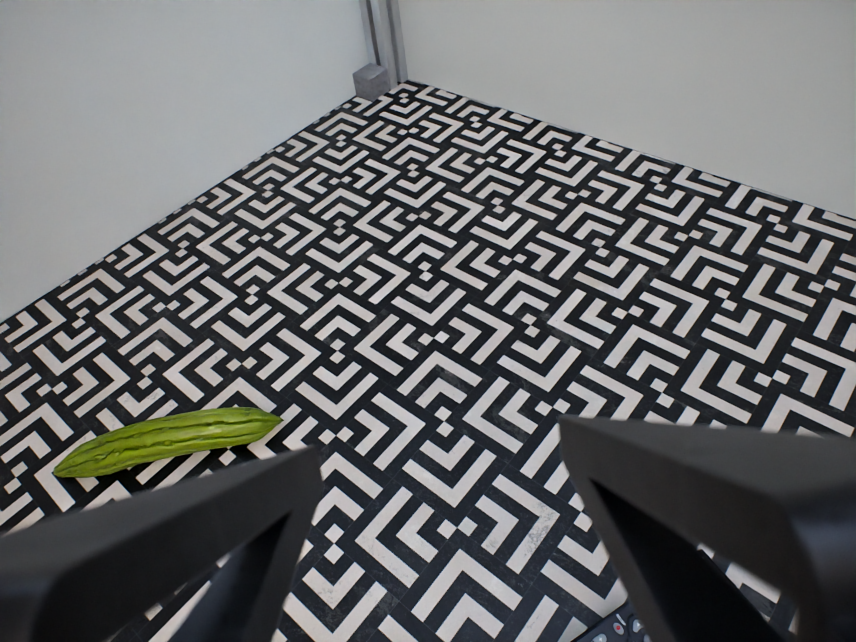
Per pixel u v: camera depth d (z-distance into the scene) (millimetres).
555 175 734
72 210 667
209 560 83
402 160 789
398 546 451
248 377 573
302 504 118
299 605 430
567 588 419
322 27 818
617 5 653
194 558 79
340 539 459
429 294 622
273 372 574
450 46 840
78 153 646
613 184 711
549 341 565
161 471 514
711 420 493
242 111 779
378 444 510
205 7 684
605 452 98
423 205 722
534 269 630
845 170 607
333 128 861
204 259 696
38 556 62
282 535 107
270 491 104
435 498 473
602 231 659
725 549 63
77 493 509
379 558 446
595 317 579
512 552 439
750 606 84
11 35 556
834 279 580
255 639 94
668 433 88
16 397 586
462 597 422
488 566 434
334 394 550
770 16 565
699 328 557
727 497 61
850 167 602
